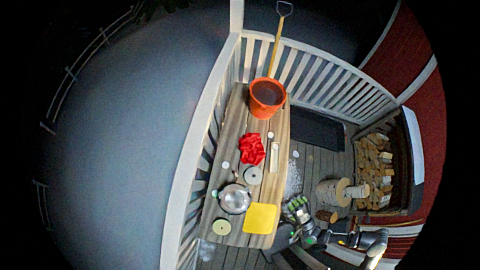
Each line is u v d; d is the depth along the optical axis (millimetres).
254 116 821
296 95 1459
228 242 527
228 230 526
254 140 755
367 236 158
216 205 613
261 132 780
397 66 672
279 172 688
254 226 567
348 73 907
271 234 545
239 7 674
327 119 1517
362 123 1474
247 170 664
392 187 684
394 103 825
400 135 720
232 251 1008
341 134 1456
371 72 1347
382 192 683
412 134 397
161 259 308
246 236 544
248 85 920
